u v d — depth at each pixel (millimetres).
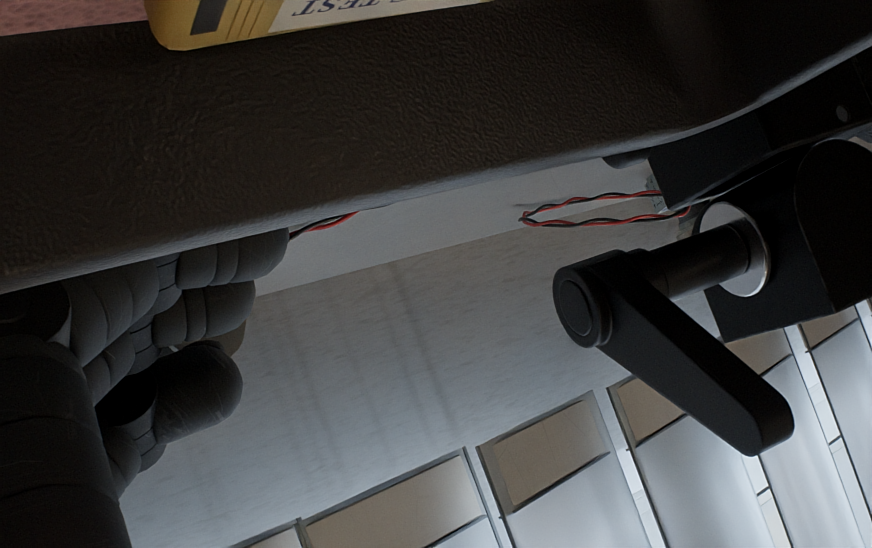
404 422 571
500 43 123
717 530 596
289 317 549
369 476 546
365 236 309
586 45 133
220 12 82
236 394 194
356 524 446
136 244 90
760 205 209
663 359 178
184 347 198
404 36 115
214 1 79
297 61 105
